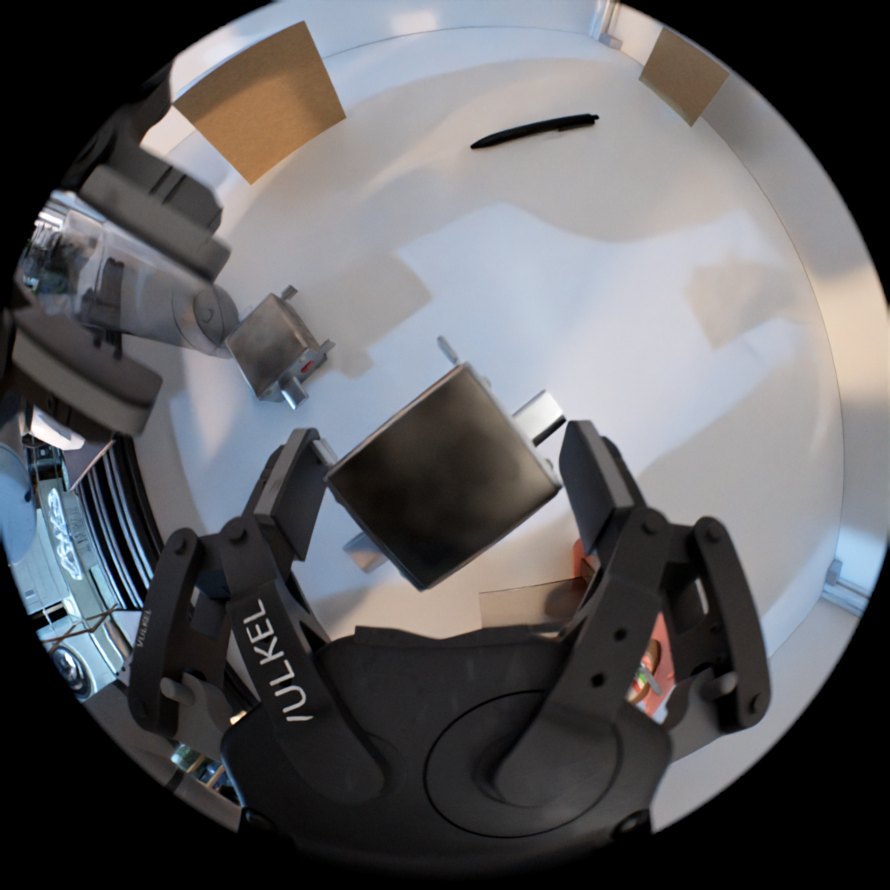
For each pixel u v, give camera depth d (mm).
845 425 163
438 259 193
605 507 73
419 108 190
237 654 208
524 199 189
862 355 106
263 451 201
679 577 62
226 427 202
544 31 175
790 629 177
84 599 979
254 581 55
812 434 176
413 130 191
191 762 734
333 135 194
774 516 182
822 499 175
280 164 197
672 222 182
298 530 83
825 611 137
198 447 204
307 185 196
